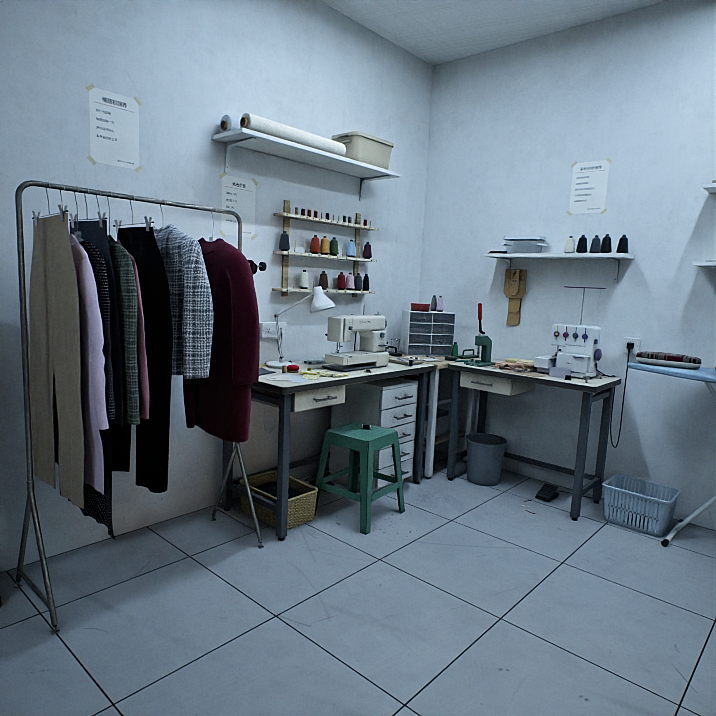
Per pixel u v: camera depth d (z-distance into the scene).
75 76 2.178
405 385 3.201
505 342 3.655
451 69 3.777
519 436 3.638
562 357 3.072
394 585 2.243
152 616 1.969
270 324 3.035
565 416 3.417
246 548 2.494
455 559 2.480
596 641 1.942
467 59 3.689
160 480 2.076
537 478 3.574
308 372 2.737
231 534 2.622
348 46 3.249
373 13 3.161
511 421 3.669
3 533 2.196
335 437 2.798
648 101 2.976
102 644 1.810
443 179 3.886
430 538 2.675
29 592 2.081
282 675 1.706
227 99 2.696
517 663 1.809
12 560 2.233
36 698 1.571
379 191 3.621
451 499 3.176
